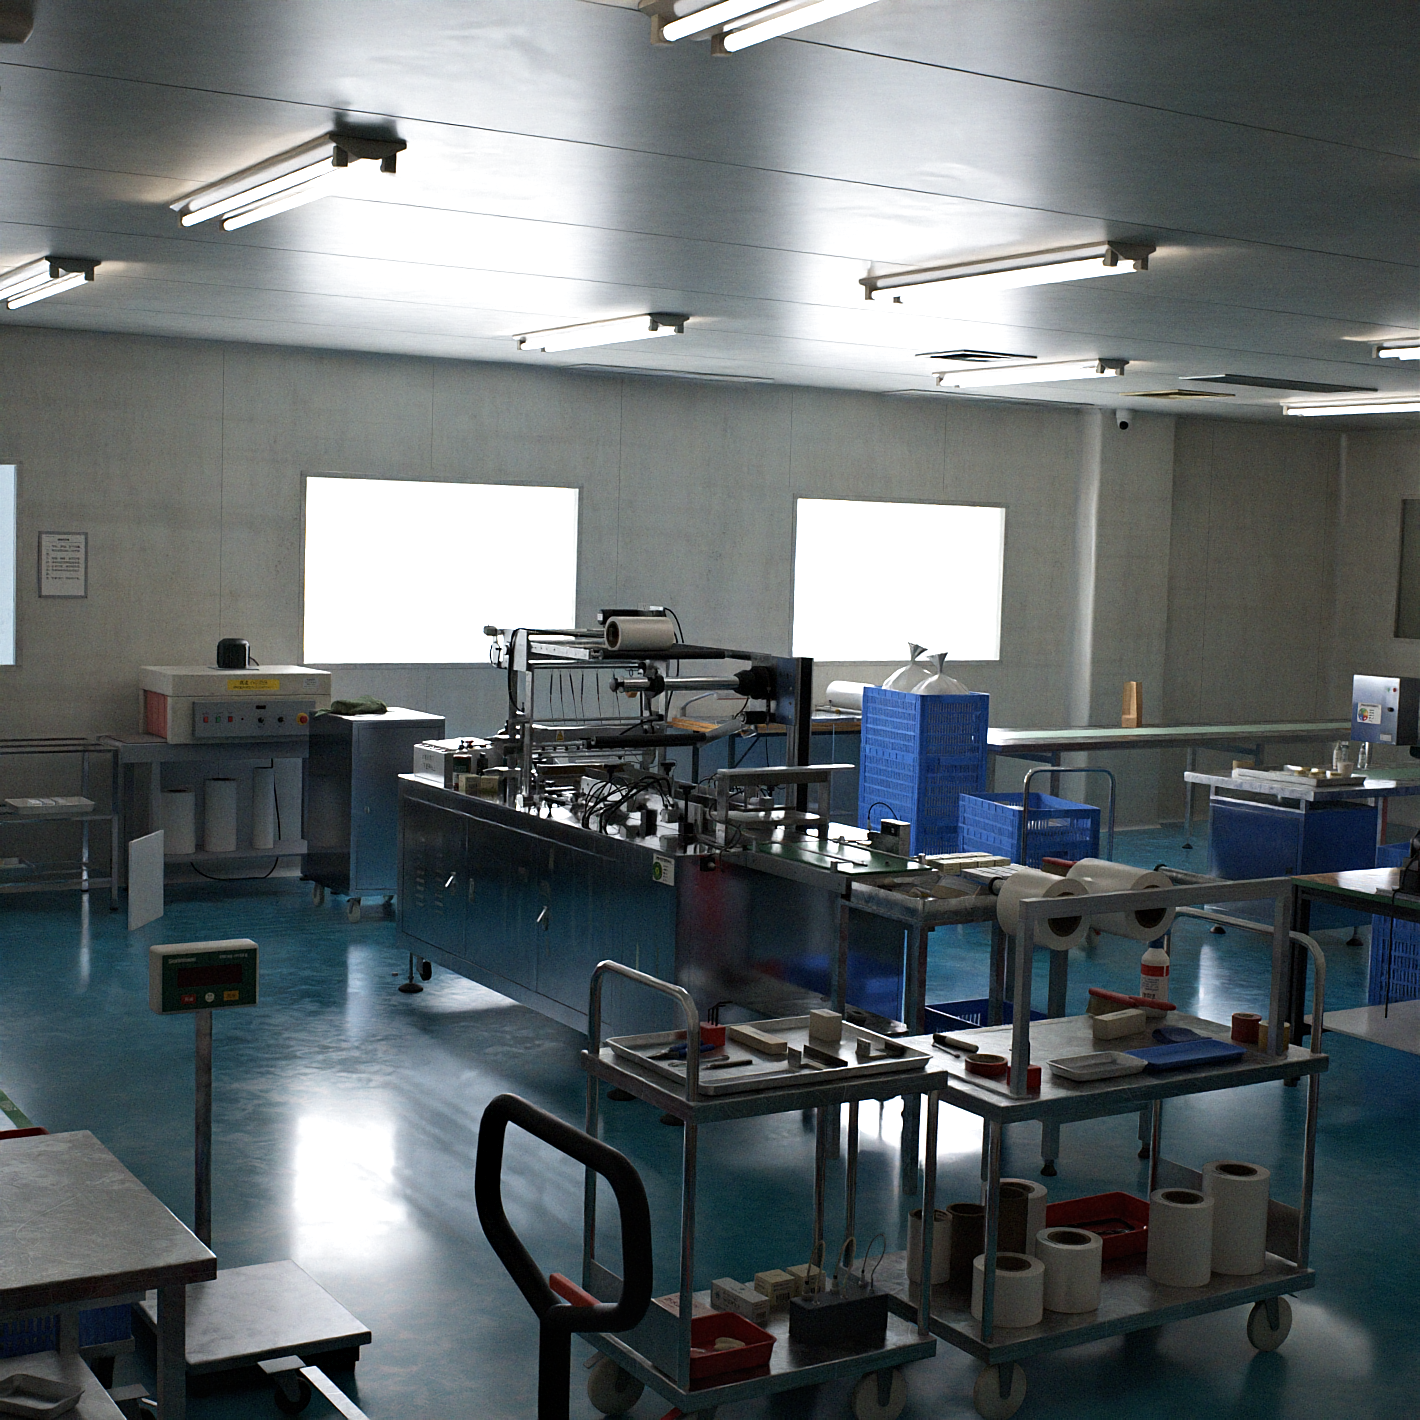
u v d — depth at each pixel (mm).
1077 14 3549
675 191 5498
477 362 11044
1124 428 13133
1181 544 13871
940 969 8838
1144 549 13443
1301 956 6984
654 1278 5019
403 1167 5838
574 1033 7494
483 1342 4582
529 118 4590
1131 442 13307
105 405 10042
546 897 7014
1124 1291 4463
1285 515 14370
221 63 4120
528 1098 6604
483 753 7837
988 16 3584
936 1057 4465
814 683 12389
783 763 12319
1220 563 14077
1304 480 14441
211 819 10057
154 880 9375
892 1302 4410
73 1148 3873
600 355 10496
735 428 11948
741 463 11989
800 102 4339
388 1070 6892
